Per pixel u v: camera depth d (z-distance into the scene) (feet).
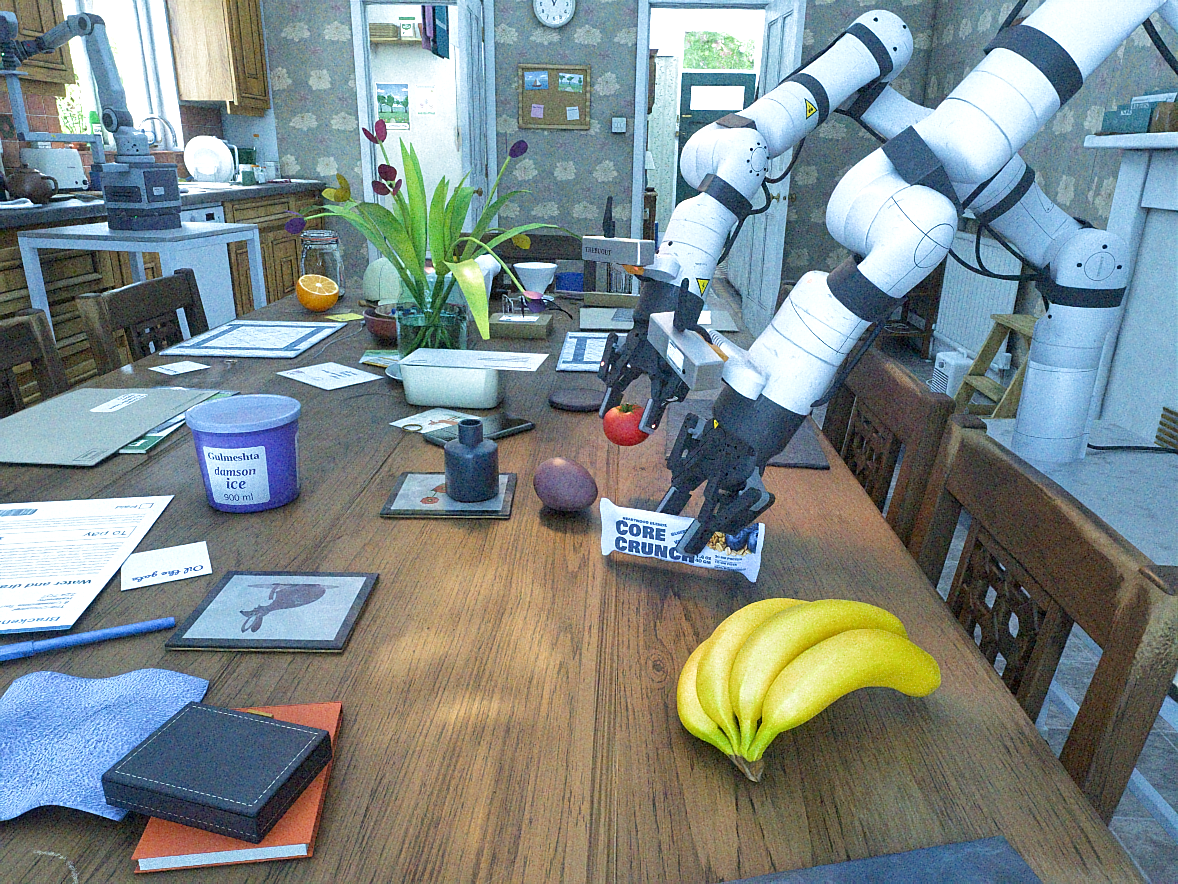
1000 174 3.672
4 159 11.688
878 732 1.926
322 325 6.145
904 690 1.890
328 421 4.048
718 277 26.742
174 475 3.353
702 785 1.755
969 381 11.495
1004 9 13.780
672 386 3.058
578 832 1.630
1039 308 12.369
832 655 1.713
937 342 16.079
